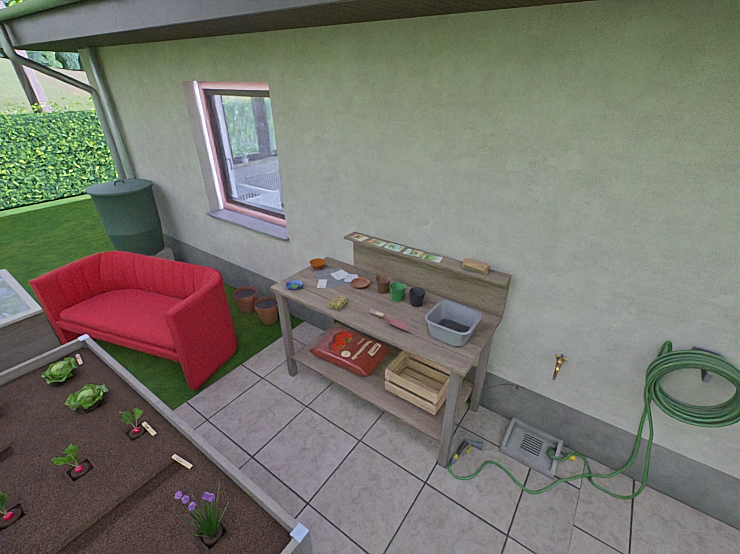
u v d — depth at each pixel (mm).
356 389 2566
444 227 2287
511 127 1831
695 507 2068
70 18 2735
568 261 1931
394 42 2002
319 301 2414
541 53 1637
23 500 1469
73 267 3111
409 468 2281
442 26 1829
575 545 1907
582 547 1899
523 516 2032
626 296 1835
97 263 3268
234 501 1463
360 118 2324
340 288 2565
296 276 2718
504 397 2555
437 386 2581
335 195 2720
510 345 2354
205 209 3909
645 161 1576
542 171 1829
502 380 2505
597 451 2294
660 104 1475
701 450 1924
